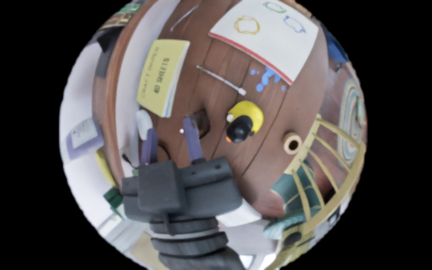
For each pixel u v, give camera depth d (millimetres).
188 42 210
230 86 237
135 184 84
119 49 80
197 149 125
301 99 193
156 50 233
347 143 585
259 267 339
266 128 239
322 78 152
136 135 407
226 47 209
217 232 68
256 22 155
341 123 604
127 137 359
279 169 256
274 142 242
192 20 199
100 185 231
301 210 328
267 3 105
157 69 249
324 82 152
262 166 269
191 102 276
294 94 196
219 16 178
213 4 161
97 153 166
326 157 777
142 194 59
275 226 355
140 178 68
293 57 162
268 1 97
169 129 322
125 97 284
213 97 256
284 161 246
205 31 206
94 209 138
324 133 741
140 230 639
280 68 183
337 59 278
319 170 842
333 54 270
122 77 235
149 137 143
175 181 68
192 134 140
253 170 280
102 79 101
